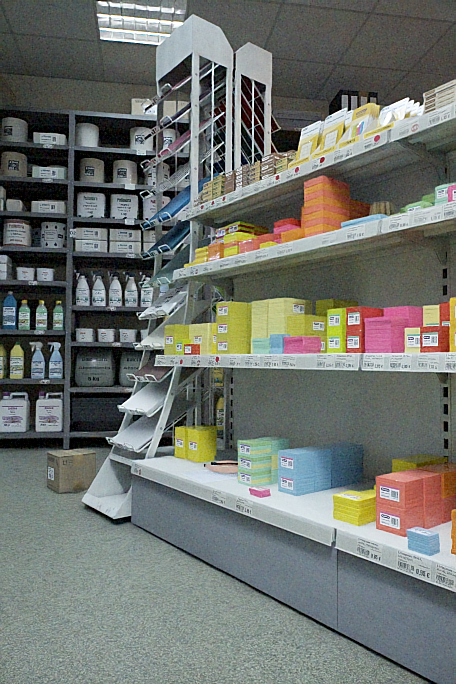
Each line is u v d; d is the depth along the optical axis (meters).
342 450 1.630
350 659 1.117
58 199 4.221
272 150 2.606
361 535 1.166
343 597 1.204
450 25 3.556
